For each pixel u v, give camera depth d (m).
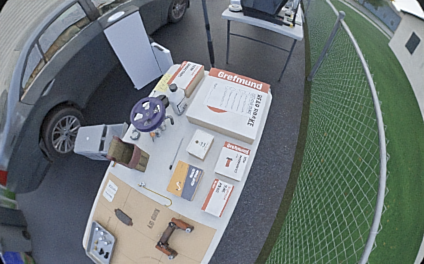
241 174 0.588
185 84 0.726
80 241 1.047
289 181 1.296
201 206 0.583
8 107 0.390
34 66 1.090
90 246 0.473
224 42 2.048
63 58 0.838
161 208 0.578
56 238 0.990
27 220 0.966
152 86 1.771
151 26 1.875
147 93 1.734
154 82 1.795
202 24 2.304
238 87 0.711
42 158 0.914
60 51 0.774
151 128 0.575
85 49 1.044
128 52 1.274
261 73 1.782
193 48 2.015
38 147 0.837
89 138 1.234
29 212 1.049
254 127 0.631
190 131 0.708
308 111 1.565
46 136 0.936
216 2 2.774
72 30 0.893
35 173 0.829
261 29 2.212
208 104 0.680
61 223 1.101
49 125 0.948
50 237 0.971
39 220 1.041
